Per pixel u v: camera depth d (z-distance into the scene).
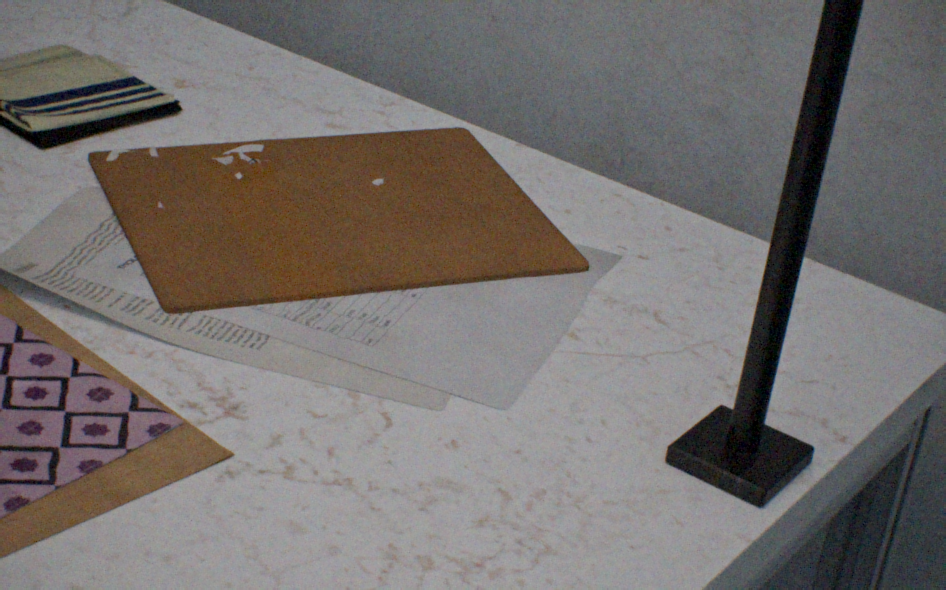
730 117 1.338
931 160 1.246
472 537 0.891
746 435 0.955
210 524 0.878
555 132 1.447
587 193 1.250
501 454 0.958
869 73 1.254
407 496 0.916
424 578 0.859
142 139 1.248
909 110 1.244
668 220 1.227
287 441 0.947
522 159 1.288
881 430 1.037
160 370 0.993
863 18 1.243
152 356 1.005
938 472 1.327
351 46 1.558
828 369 1.074
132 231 1.120
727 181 1.358
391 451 0.949
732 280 1.160
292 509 0.895
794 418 1.022
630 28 1.368
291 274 1.094
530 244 1.163
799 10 1.272
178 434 0.939
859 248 1.305
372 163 1.245
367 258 1.122
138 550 0.854
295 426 0.960
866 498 1.190
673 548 0.902
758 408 0.947
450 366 1.028
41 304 1.041
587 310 1.105
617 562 0.886
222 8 1.644
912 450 1.157
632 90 1.386
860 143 1.276
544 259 1.147
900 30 1.228
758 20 1.295
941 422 1.311
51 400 0.952
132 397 0.961
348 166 1.237
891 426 1.051
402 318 1.070
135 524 0.871
